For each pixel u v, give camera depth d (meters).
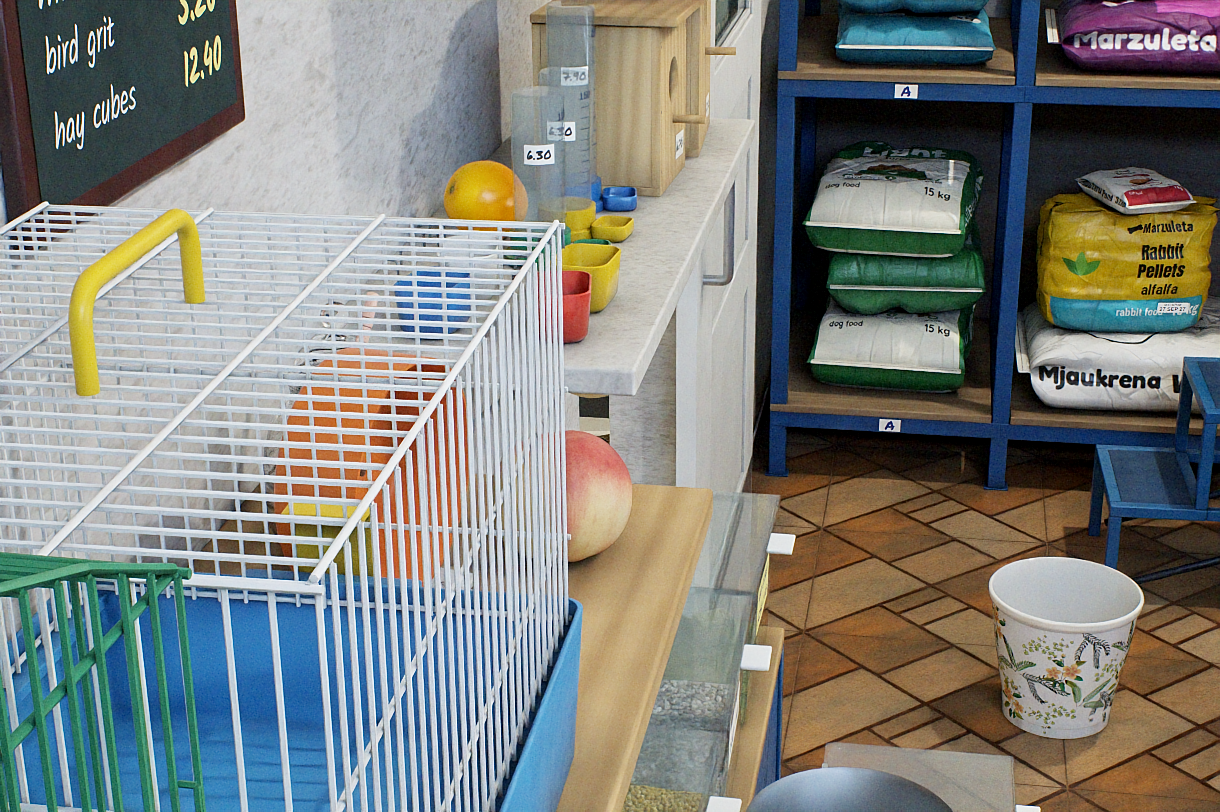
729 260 3.139
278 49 1.246
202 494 0.563
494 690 0.747
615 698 0.982
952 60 4.300
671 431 3.317
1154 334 4.478
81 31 0.936
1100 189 4.416
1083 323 4.485
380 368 1.009
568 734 0.890
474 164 1.524
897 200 4.426
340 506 0.914
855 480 4.623
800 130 5.231
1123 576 3.553
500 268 0.839
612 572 1.118
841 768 1.161
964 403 4.576
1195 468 4.673
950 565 4.183
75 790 0.899
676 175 1.743
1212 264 4.999
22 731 0.380
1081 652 3.404
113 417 0.621
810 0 4.940
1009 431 4.504
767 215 4.787
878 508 4.469
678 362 3.149
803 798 1.160
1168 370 4.427
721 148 1.844
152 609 0.433
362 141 1.435
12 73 0.870
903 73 4.250
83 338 0.629
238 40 1.143
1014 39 4.737
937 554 4.235
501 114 1.877
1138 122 4.899
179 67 1.057
